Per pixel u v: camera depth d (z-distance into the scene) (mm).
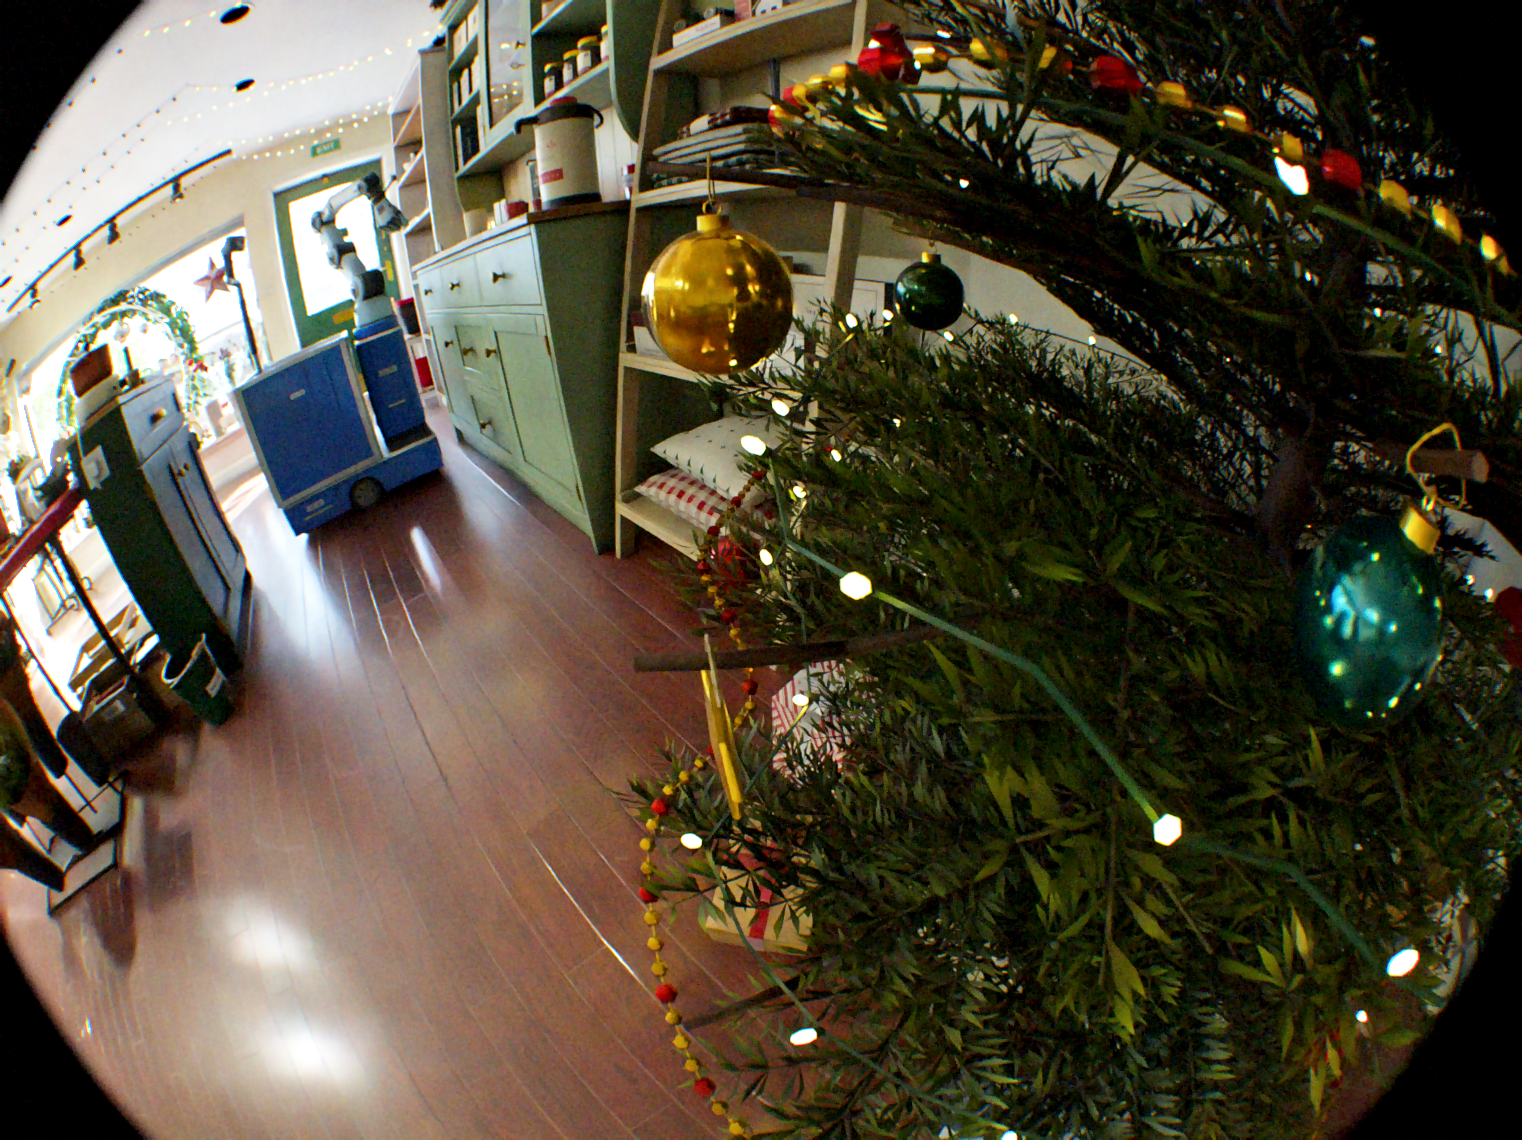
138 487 626
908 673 327
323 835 666
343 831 681
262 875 562
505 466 1789
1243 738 114
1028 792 103
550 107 772
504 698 959
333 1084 298
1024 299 724
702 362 179
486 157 1355
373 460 1612
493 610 1181
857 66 77
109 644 608
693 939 595
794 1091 410
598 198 959
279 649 1068
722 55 690
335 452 1490
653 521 1149
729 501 1051
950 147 79
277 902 529
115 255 1042
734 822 388
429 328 1811
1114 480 266
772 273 163
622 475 1220
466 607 1194
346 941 515
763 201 990
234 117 1017
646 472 1345
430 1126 301
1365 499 222
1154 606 96
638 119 860
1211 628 165
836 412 1161
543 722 912
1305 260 51
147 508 664
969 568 140
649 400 1252
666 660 149
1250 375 135
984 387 197
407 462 1722
